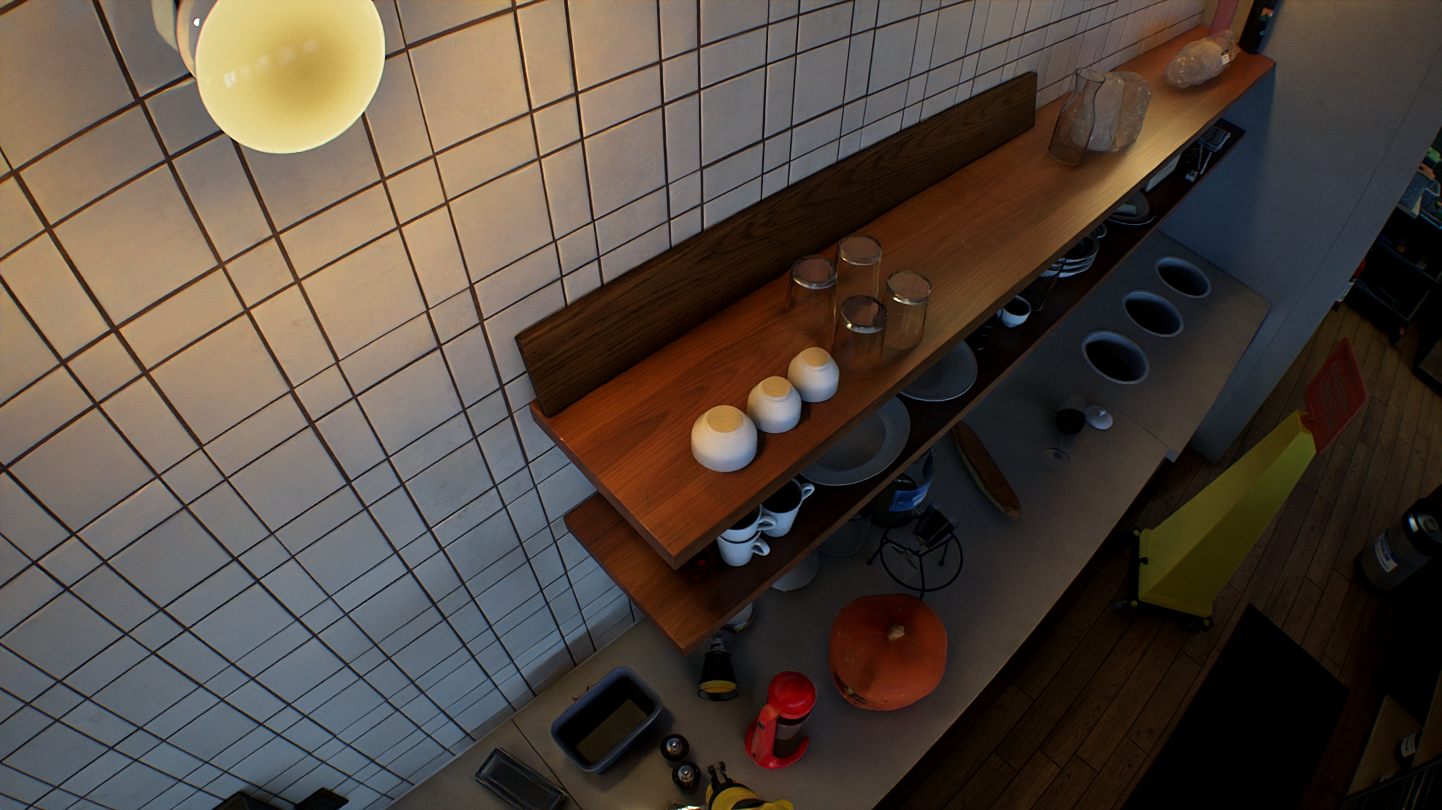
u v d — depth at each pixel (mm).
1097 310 2313
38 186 404
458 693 1290
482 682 1332
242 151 518
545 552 1211
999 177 1311
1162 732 2223
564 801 1390
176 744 828
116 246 479
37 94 368
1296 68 1862
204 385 610
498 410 931
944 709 1507
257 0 343
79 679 655
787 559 1134
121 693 713
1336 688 2240
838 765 1438
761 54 861
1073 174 1332
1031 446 1956
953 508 1835
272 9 349
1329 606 2470
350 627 966
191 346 581
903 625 1432
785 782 1418
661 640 1622
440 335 792
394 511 900
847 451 1254
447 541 1013
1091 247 1490
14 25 329
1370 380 3293
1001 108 1329
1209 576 2255
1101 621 2511
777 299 1085
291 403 697
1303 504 2797
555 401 937
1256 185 2203
